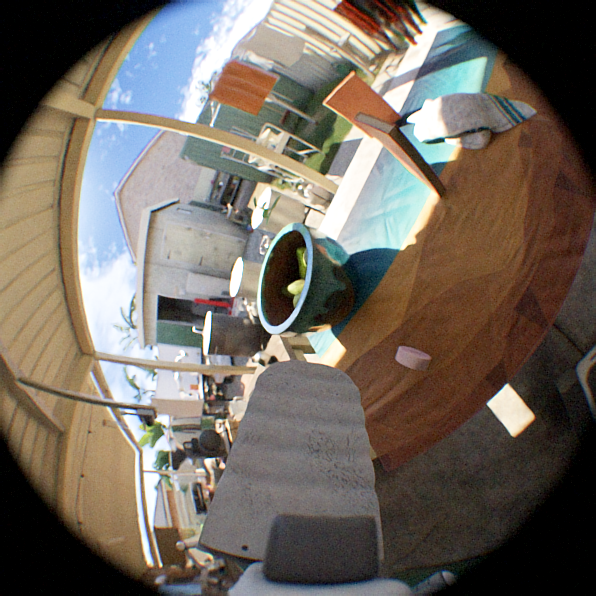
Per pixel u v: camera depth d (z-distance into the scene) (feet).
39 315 2.382
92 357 4.960
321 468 0.293
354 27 2.823
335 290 1.343
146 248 12.486
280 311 2.036
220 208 27.510
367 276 1.681
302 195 6.367
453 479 1.874
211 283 15.015
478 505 1.210
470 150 0.834
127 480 6.999
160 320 16.490
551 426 0.846
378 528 0.169
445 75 0.776
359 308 1.710
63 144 1.548
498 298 0.755
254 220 6.141
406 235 1.370
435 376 1.026
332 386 0.518
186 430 20.992
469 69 0.527
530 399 1.329
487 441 1.699
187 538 6.020
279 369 0.564
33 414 1.496
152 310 15.483
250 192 19.119
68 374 3.755
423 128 1.047
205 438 3.010
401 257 1.398
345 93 1.231
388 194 1.545
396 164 1.463
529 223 0.564
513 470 1.068
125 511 4.682
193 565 4.232
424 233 1.232
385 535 2.239
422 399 1.060
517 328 0.632
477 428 1.941
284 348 2.741
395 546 1.874
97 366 5.369
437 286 1.121
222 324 7.608
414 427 1.043
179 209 15.350
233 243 15.246
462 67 0.575
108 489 4.136
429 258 1.189
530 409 1.274
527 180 0.517
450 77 0.742
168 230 12.539
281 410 0.424
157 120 2.660
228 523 0.170
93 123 1.843
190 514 11.711
